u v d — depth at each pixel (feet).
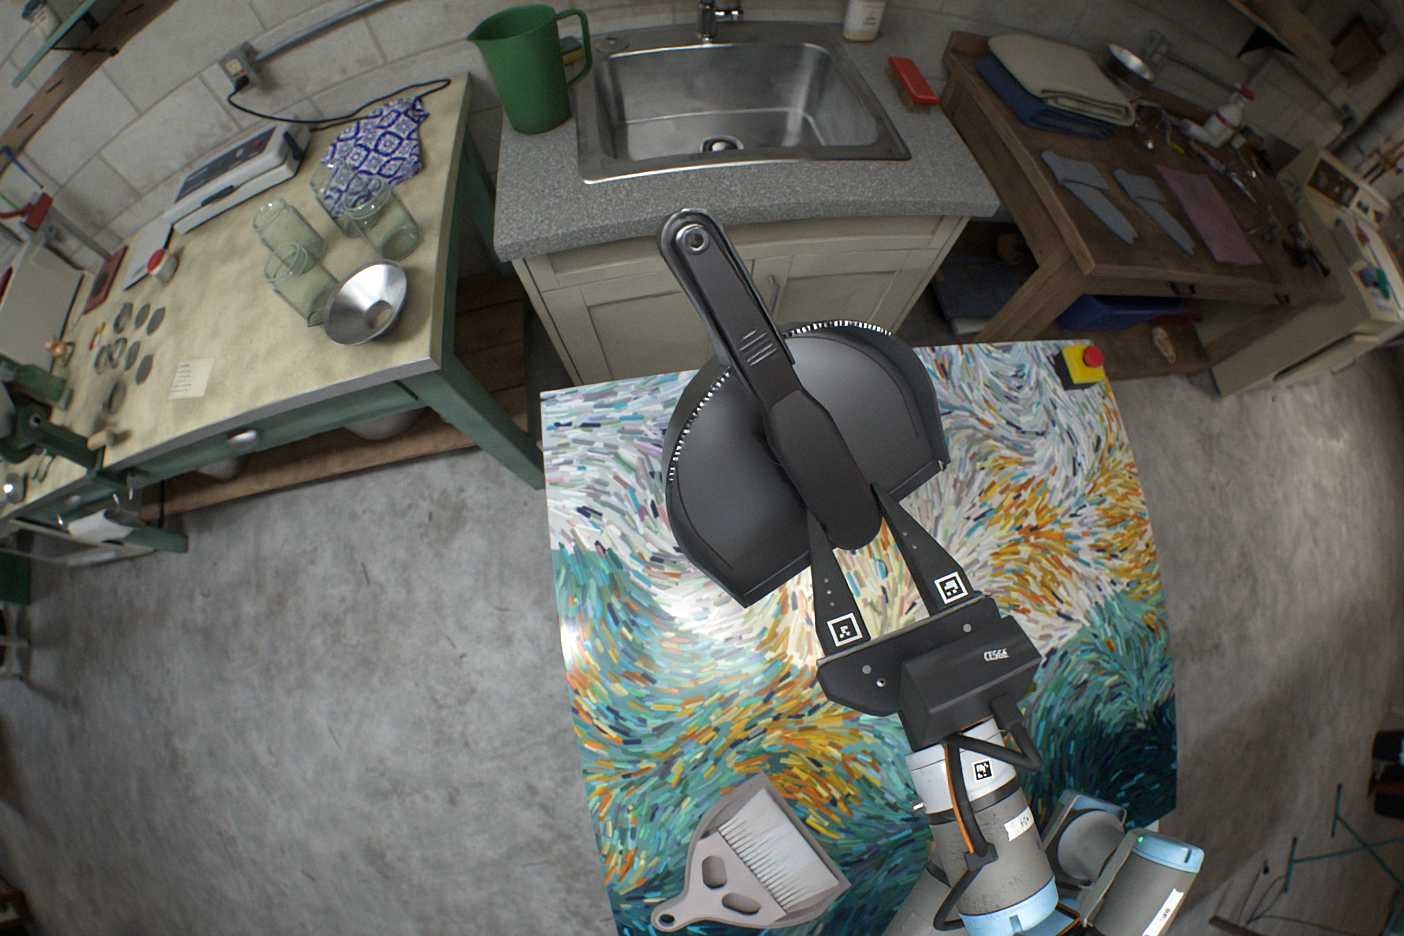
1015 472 2.484
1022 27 2.607
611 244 2.532
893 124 2.398
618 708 2.185
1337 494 5.010
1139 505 2.447
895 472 1.484
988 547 2.384
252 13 1.516
